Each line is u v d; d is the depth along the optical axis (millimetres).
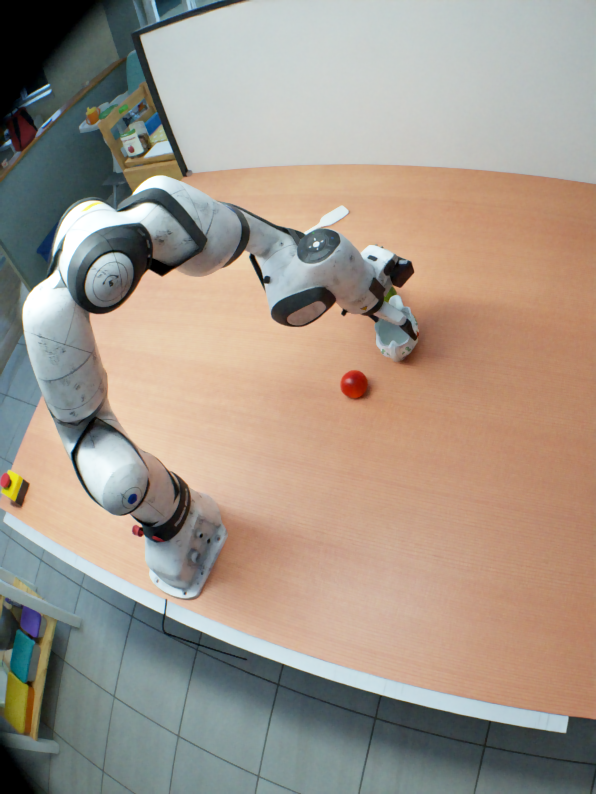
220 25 1022
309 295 819
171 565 852
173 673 1472
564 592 933
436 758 1418
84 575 1601
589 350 1169
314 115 1336
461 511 1000
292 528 975
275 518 983
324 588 925
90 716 1337
